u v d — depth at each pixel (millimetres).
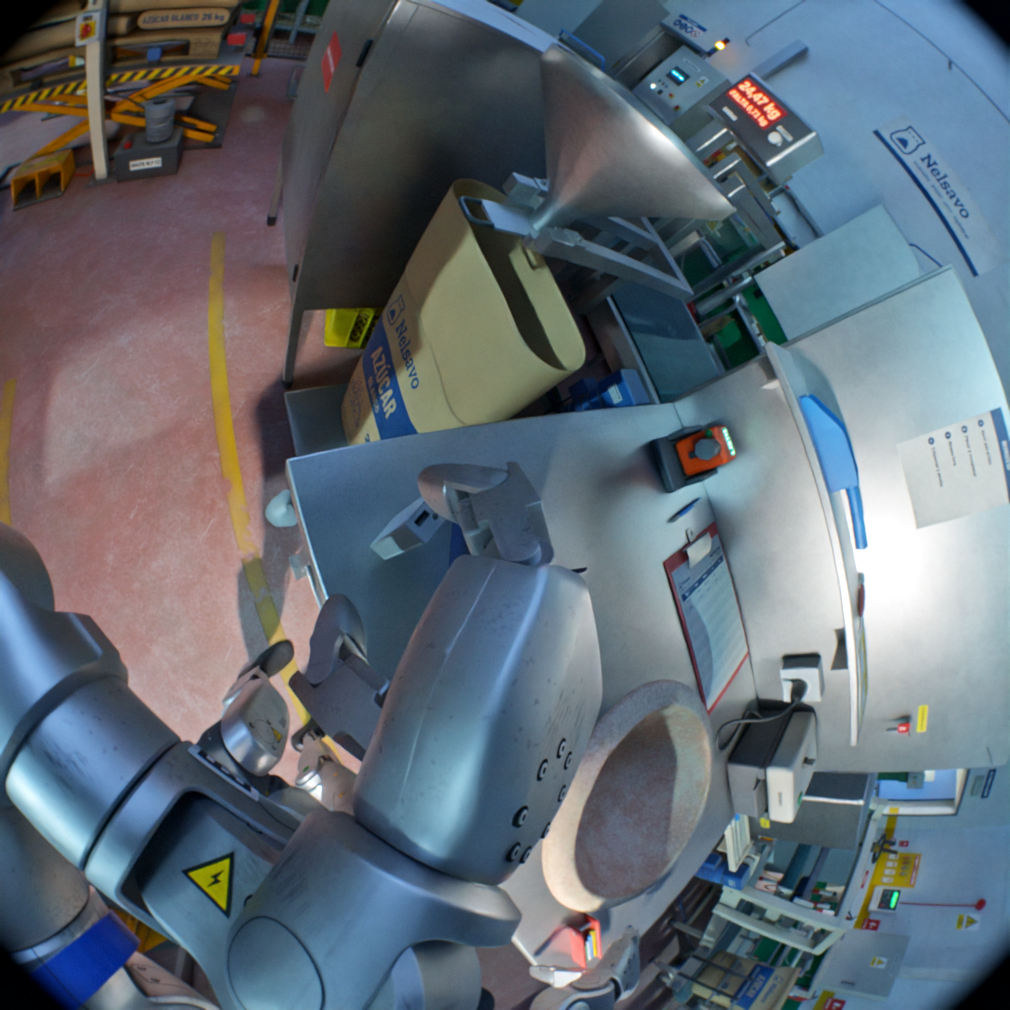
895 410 396
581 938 292
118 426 756
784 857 1492
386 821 58
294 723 880
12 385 495
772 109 321
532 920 298
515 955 898
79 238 635
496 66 347
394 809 59
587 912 338
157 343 859
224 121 1037
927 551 382
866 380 425
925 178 1123
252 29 699
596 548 505
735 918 903
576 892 240
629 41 1226
